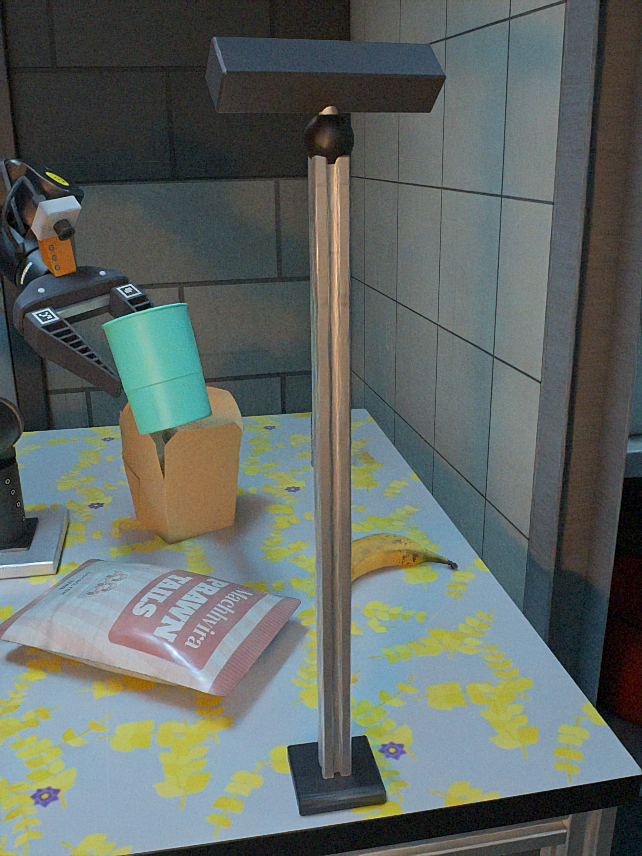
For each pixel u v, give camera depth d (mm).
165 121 1532
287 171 1612
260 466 1152
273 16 1517
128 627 675
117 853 520
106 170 1535
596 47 779
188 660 649
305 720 643
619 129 862
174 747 615
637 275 875
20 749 613
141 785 577
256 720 643
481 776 582
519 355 990
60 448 1231
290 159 1606
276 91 413
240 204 1611
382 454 1190
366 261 1589
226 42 404
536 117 896
